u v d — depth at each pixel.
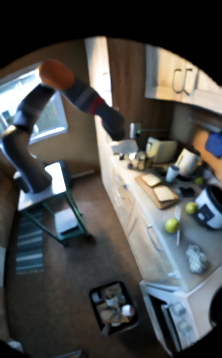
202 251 0.343
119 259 1.179
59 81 0.251
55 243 1.373
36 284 1.026
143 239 0.732
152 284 0.665
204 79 0.139
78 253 1.270
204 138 0.475
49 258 1.244
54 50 0.446
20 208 0.605
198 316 0.186
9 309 0.765
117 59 0.298
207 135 0.442
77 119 1.334
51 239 1.414
